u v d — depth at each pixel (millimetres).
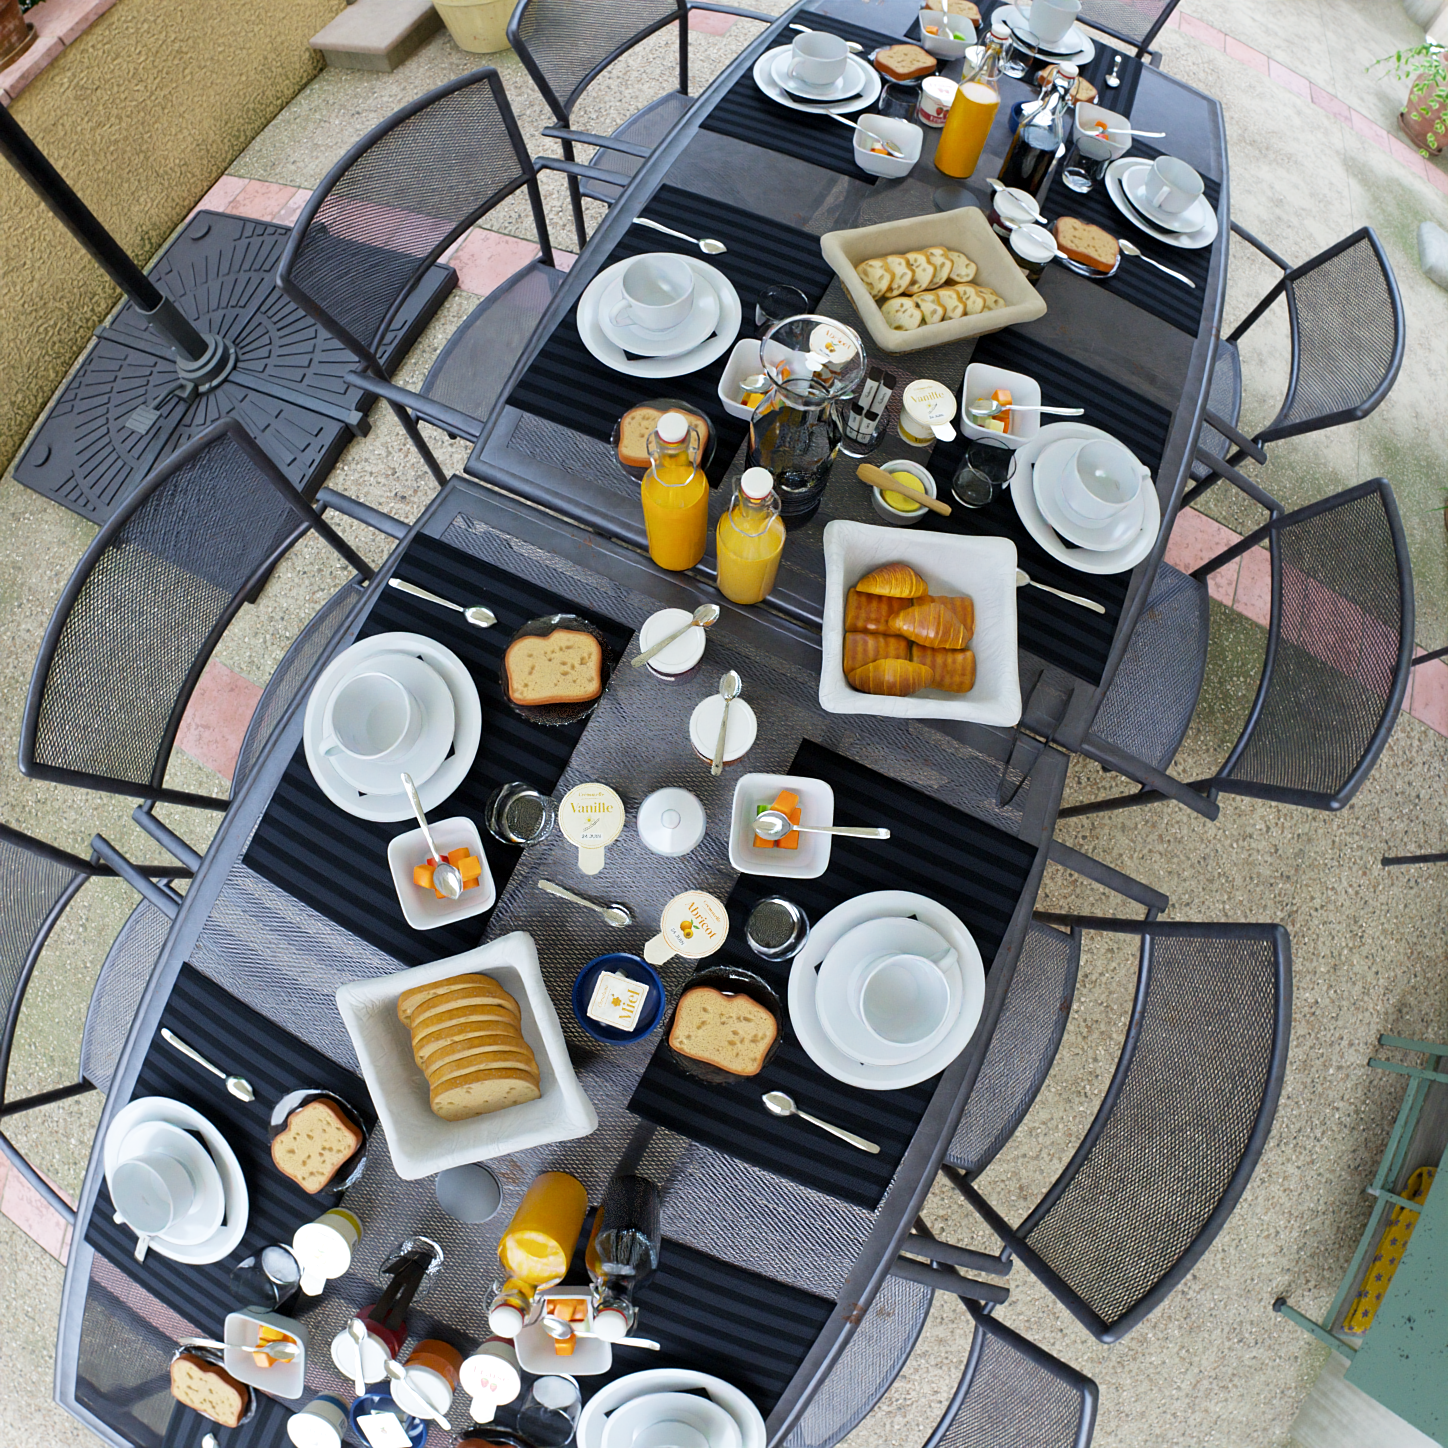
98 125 1470
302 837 830
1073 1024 1496
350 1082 772
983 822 850
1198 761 1624
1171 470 959
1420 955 1521
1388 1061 1462
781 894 830
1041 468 917
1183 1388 1285
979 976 792
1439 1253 952
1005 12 1169
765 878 833
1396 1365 879
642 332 961
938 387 898
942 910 807
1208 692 1660
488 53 2099
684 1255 740
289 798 840
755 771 860
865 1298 731
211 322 1776
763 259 1013
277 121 2036
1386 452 1841
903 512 910
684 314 926
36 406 1756
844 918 807
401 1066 742
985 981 813
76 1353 659
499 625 889
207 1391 640
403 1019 745
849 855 840
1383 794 1613
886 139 1050
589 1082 784
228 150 1948
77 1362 656
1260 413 1843
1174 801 1603
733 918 823
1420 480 1827
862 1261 741
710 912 761
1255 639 1693
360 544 1696
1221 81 2222
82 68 1312
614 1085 783
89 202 1588
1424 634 1714
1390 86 2382
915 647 860
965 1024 781
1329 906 1551
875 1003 782
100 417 1713
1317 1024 1488
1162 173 1034
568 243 1895
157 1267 703
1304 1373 1271
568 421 948
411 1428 669
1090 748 962
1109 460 895
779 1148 769
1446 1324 834
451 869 791
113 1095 752
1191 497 1322
